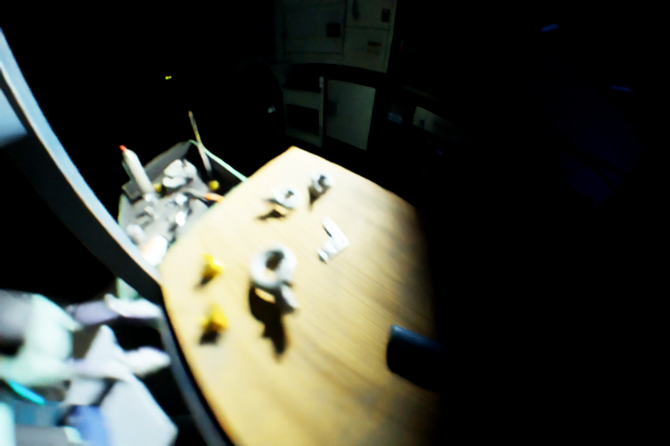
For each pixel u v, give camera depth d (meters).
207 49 4.320
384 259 0.274
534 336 0.165
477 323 0.199
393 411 0.139
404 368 0.169
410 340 0.171
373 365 0.173
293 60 1.561
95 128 1.780
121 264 0.119
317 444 0.116
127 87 2.345
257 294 0.215
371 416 0.136
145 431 0.091
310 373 0.163
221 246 0.256
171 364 0.621
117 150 2.637
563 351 0.128
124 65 2.009
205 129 3.262
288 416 0.131
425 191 2.089
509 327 0.186
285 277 0.198
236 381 0.142
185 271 0.212
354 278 0.248
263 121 2.160
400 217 0.346
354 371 0.168
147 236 0.318
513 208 0.890
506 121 1.121
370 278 0.250
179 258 0.224
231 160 2.200
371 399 0.148
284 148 2.489
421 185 2.176
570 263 0.677
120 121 2.299
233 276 0.226
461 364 0.148
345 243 0.287
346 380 0.161
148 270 0.164
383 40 1.042
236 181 0.456
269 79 1.729
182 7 2.783
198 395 0.131
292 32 1.363
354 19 1.039
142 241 0.302
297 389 0.150
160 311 0.177
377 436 0.123
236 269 0.234
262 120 2.140
